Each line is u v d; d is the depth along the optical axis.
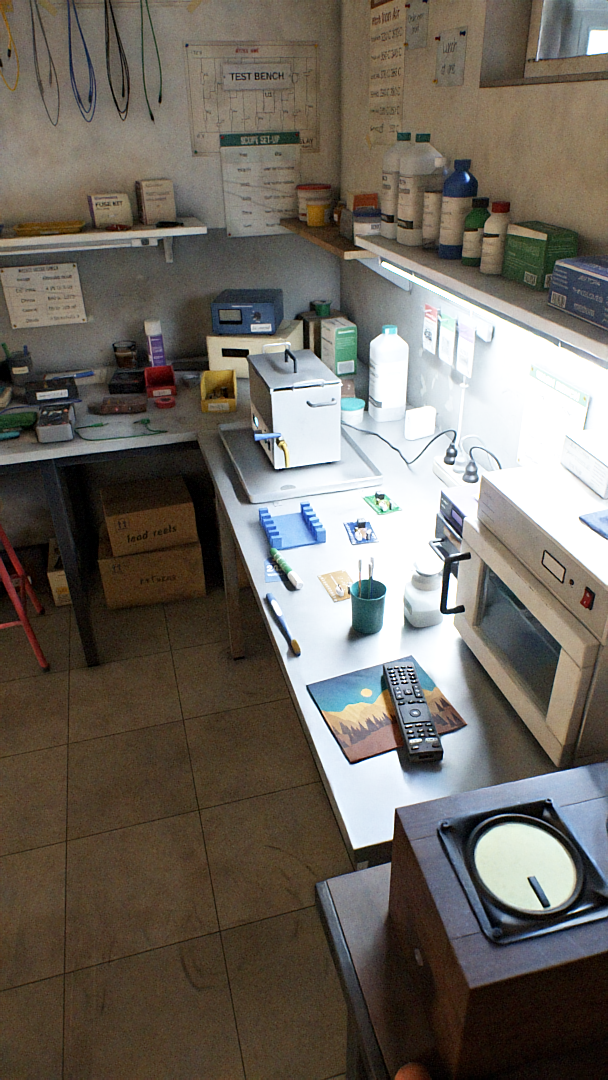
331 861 1.699
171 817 1.816
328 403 1.629
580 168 1.222
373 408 1.990
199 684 2.235
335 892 0.781
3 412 2.132
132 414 2.090
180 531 2.510
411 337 2.030
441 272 1.358
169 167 2.247
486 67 1.472
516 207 1.425
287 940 1.540
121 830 1.787
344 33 2.156
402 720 0.995
